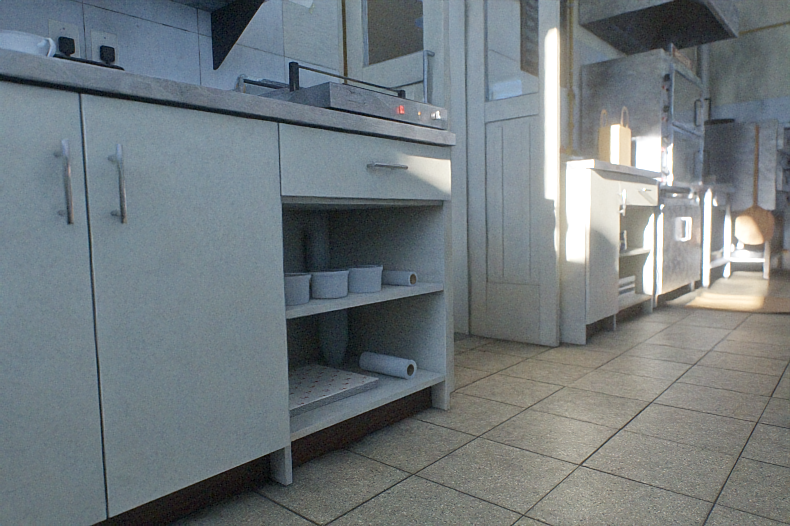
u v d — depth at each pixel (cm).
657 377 211.2
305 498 124.2
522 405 182.8
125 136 97.6
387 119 152.8
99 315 95.3
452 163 298.6
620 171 286.2
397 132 150.5
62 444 91.6
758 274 560.7
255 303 119.7
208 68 171.5
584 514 114.9
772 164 505.5
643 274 351.5
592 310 268.3
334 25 210.8
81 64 90.0
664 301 398.0
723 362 230.4
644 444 149.4
